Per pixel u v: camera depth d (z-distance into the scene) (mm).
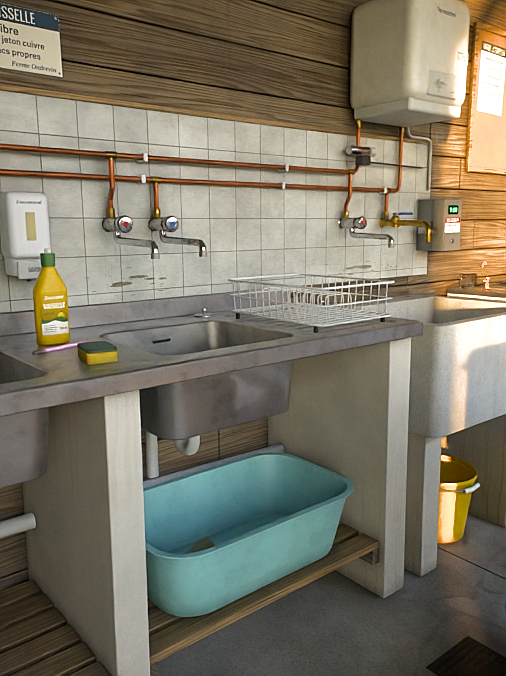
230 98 2003
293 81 2160
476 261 3038
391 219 2484
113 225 1711
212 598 1554
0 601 1635
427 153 2669
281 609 1888
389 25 2130
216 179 1996
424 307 2572
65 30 1647
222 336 1874
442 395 1901
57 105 1647
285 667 1645
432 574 2071
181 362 1295
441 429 1924
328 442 2046
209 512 1960
